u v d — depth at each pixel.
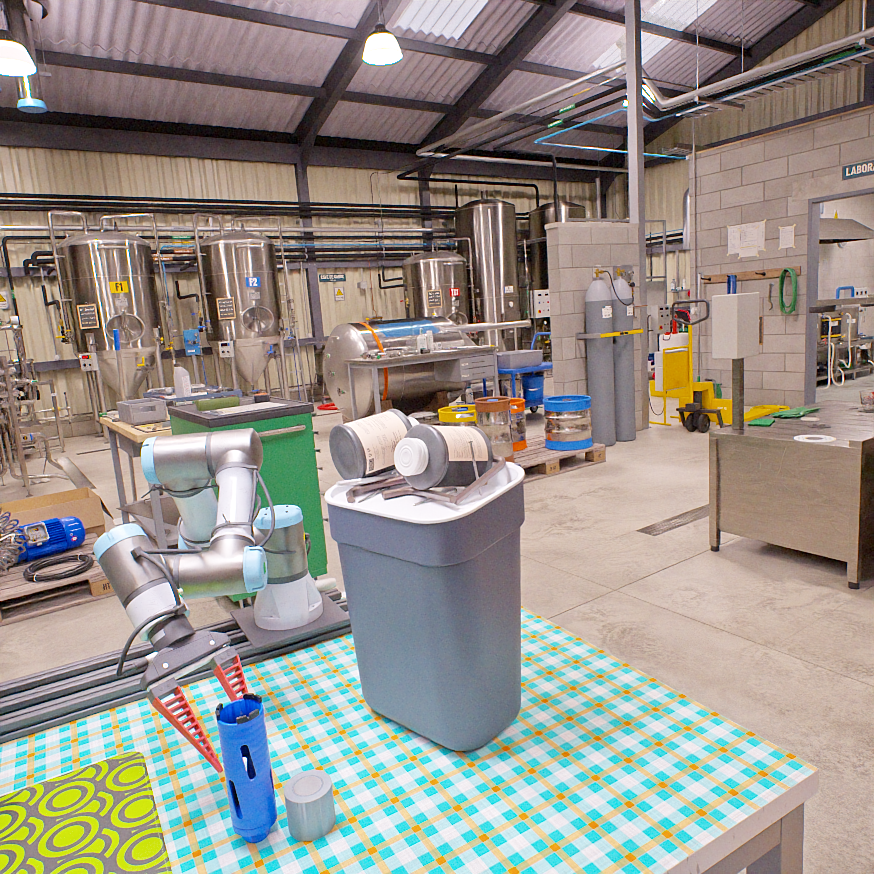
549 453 5.316
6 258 8.566
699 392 6.301
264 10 8.066
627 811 0.774
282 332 9.678
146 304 8.538
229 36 8.354
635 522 3.960
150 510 4.273
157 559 0.851
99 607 3.313
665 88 12.171
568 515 4.187
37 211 8.901
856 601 2.773
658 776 0.826
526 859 0.717
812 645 2.461
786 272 6.965
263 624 1.230
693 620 2.718
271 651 1.194
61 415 9.317
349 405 7.561
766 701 2.148
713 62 11.861
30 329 8.992
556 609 2.910
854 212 9.725
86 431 9.380
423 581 0.831
